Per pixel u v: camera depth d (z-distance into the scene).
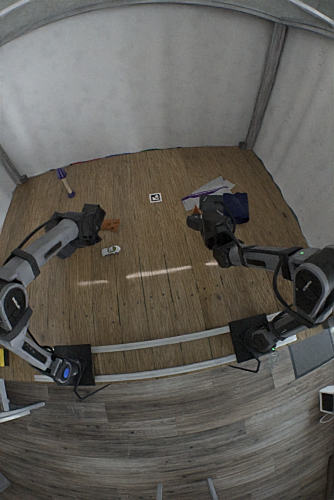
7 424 0.917
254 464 0.859
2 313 0.224
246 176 0.928
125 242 0.757
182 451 0.956
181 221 0.799
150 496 0.746
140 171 0.934
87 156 0.966
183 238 0.764
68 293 0.667
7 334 0.234
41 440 0.911
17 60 0.367
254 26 0.386
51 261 0.722
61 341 0.591
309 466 0.747
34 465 0.768
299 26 0.258
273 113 0.741
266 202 0.853
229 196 0.809
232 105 0.802
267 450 0.907
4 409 0.688
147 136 0.942
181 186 0.886
